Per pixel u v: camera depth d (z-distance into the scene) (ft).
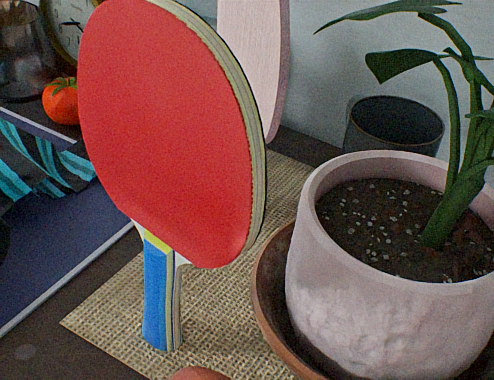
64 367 1.534
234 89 1.058
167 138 1.229
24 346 1.571
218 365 1.568
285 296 1.719
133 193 1.396
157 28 1.116
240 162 1.113
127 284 1.747
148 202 1.370
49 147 2.029
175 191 1.284
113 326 1.633
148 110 1.233
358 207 1.528
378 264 1.391
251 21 1.632
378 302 1.289
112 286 1.737
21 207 1.944
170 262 1.416
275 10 1.472
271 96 1.563
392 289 1.256
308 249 1.383
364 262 1.367
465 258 1.420
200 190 1.226
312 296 1.410
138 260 1.821
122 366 1.549
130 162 1.353
